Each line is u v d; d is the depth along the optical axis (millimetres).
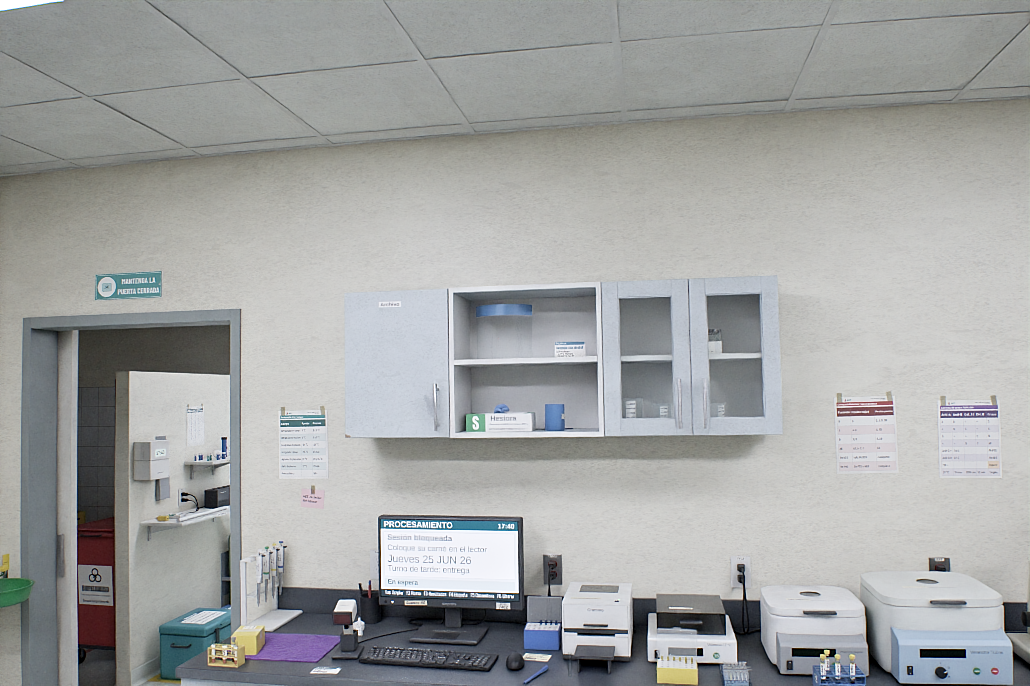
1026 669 2321
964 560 2756
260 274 3301
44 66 2407
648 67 2542
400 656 2571
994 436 2760
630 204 3042
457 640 2735
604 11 2156
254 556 2972
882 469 2823
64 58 2357
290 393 3247
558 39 2329
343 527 3174
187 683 2532
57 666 3580
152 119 2924
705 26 2252
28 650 3392
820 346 2887
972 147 2829
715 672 2411
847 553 2829
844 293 2883
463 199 3162
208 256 3350
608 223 3053
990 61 2490
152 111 2842
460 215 3160
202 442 5623
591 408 3008
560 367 3038
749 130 2977
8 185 3557
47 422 3563
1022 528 2727
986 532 2748
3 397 3498
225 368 7603
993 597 2275
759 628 2848
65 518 3613
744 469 2911
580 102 2848
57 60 2368
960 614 2276
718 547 2912
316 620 3056
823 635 2392
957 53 2431
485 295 2957
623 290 2747
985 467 2760
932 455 2796
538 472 3047
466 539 2843
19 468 3462
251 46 2328
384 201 3221
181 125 2998
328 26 2213
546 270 3086
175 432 5307
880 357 2847
